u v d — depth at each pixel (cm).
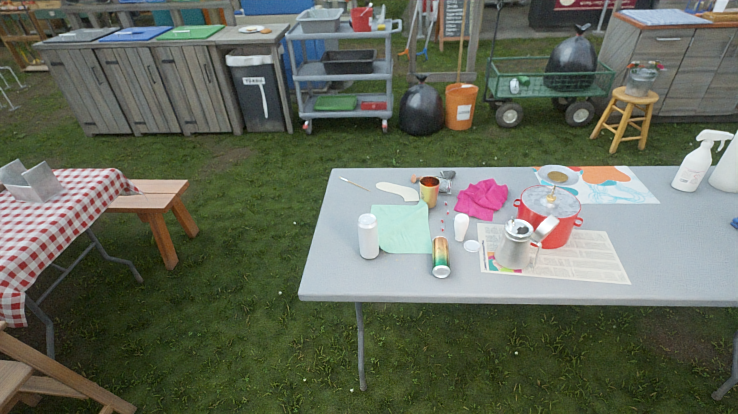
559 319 193.4
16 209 159.8
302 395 167.1
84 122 373.8
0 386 122.1
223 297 212.9
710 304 112.5
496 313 197.7
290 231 256.4
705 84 334.6
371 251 125.9
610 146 332.5
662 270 120.2
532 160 318.4
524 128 366.3
